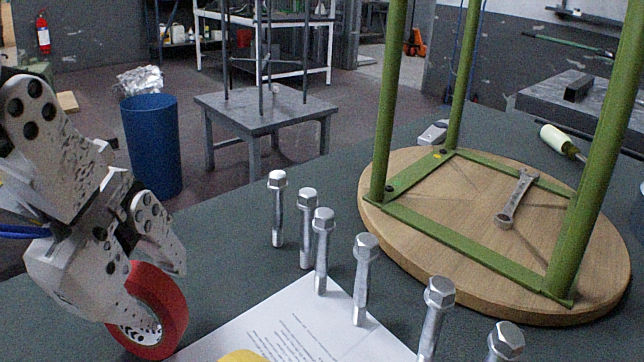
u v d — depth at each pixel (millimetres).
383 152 396
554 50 3554
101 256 175
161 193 2123
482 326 302
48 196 137
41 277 159
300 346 274
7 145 154
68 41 4694
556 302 302
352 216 435
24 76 120
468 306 315
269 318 295
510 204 430
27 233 149
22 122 121
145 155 1998
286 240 386
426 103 4415
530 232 395
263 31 5639
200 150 2801
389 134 389
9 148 155
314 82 4943
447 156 552
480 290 312
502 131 755
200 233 387
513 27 3811
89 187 155
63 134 139
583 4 3239
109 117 3317
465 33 514
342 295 323
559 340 289
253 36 6925
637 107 939
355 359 268
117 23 5111
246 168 2590
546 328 301
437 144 660
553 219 422
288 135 3195
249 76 4994
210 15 4395
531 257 356
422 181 484
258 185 485
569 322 297
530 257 355
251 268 346
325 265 307
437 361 271
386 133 387
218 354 263
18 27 4166
